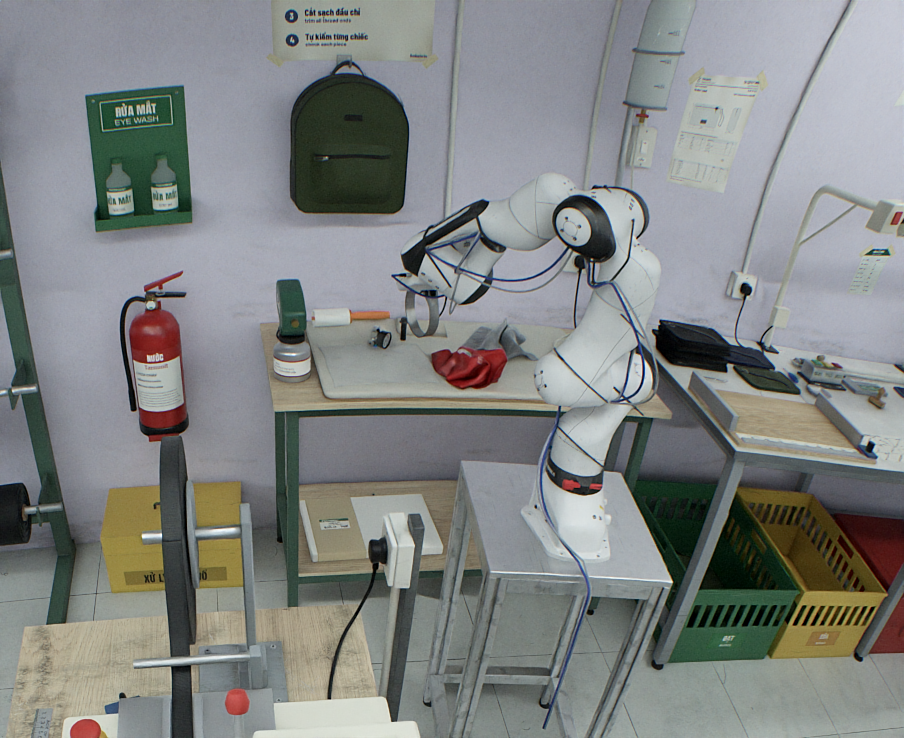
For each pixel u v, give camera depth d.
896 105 1.684
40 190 1.872
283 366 1.962
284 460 2.576
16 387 2.072
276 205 1.972
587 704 2.348
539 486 1.572
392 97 1.597
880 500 2.769
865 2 1.541
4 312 2.055
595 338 1.246
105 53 1.578
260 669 1.041
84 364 2.335
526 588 1.544
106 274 2.107
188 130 1.774
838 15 1.550
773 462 1.764
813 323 2.171
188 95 1.691
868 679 2.389
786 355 2.191
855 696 2.341
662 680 2.401
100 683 1.365
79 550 2.855
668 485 2.554
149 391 2.261
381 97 1.597
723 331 2.239
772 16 1.538
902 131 1.727
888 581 2.281
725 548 2.618
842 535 2.410
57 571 2.710
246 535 1.103
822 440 1.801
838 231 1.918
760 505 2.745
